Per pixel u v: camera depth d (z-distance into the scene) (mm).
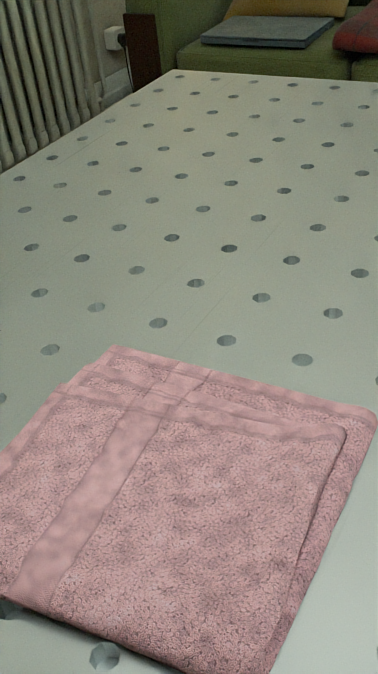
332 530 328
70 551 314
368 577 307
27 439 377
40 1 2183
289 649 285
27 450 370
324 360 426
